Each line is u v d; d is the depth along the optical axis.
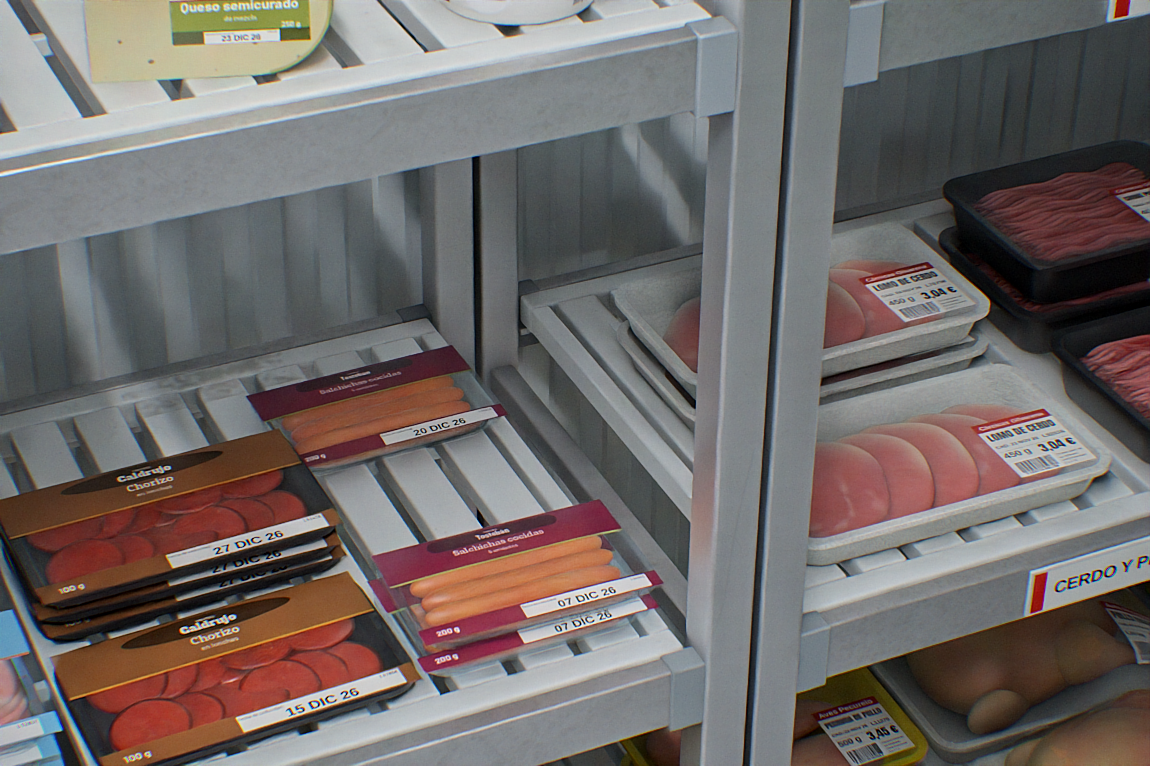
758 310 1.466
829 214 1.451
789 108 1.406
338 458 1.751
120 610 1.619
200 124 1.263
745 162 1.405
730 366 1.479
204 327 1.937
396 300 2.002
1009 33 1.445
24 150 1.238
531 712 1.563
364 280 1.981
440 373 1.840
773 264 1.453
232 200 1.281
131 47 1.289
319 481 1.774
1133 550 1.723
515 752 1.573
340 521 1.660
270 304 1.953
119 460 1.780
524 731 1.567
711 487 1.530
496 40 1.344
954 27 1.425
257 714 1.537
